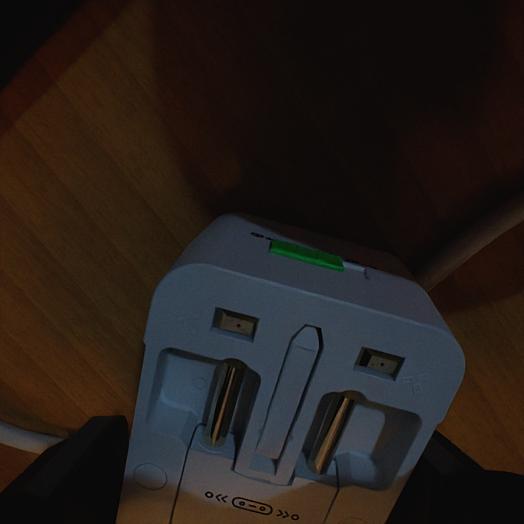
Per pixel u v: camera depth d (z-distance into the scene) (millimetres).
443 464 70
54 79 94
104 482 83
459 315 107
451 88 88
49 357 122
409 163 94
